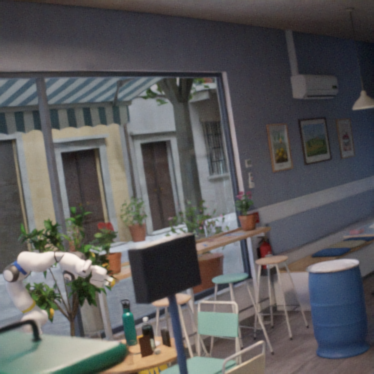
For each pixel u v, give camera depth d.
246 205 6.819
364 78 10.009
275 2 6.518
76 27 5.487
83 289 4.419
